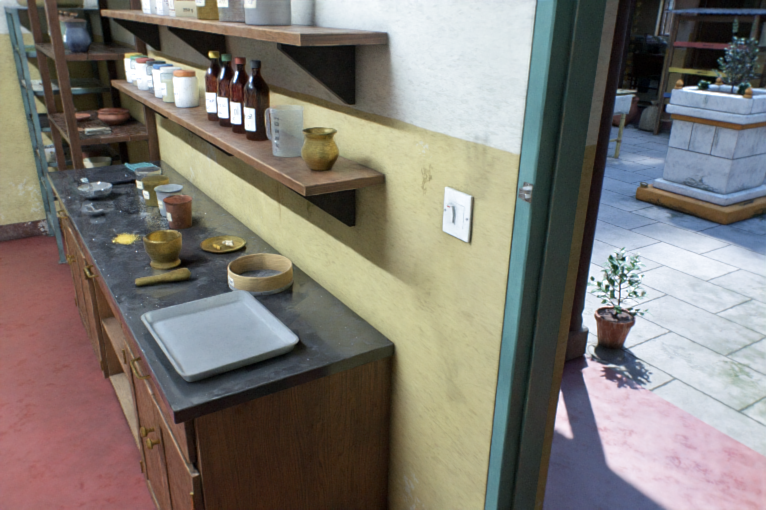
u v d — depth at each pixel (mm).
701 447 2520
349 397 1553
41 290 3759
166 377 1404
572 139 1058
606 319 3184
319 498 1613
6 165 4357
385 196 1472
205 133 1878
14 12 3573
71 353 3102
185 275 1866
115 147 4448
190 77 2249
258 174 2153
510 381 1210
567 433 2584
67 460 2389
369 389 1581
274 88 1900
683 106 5285
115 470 2341
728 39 10423
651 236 4817
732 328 3457
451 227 1263
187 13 2121
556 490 2281
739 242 4724
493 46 1078
